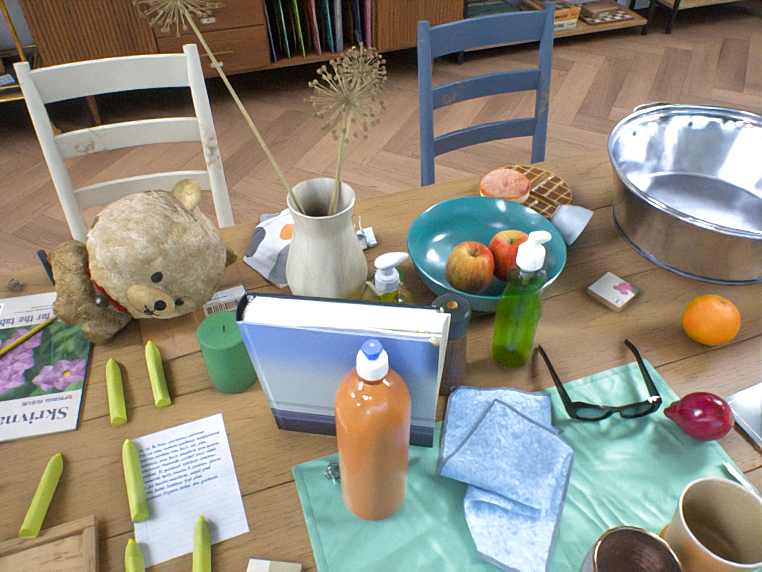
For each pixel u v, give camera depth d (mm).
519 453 805
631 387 896
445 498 773
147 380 905
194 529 745
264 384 745
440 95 1526
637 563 685
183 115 2979
